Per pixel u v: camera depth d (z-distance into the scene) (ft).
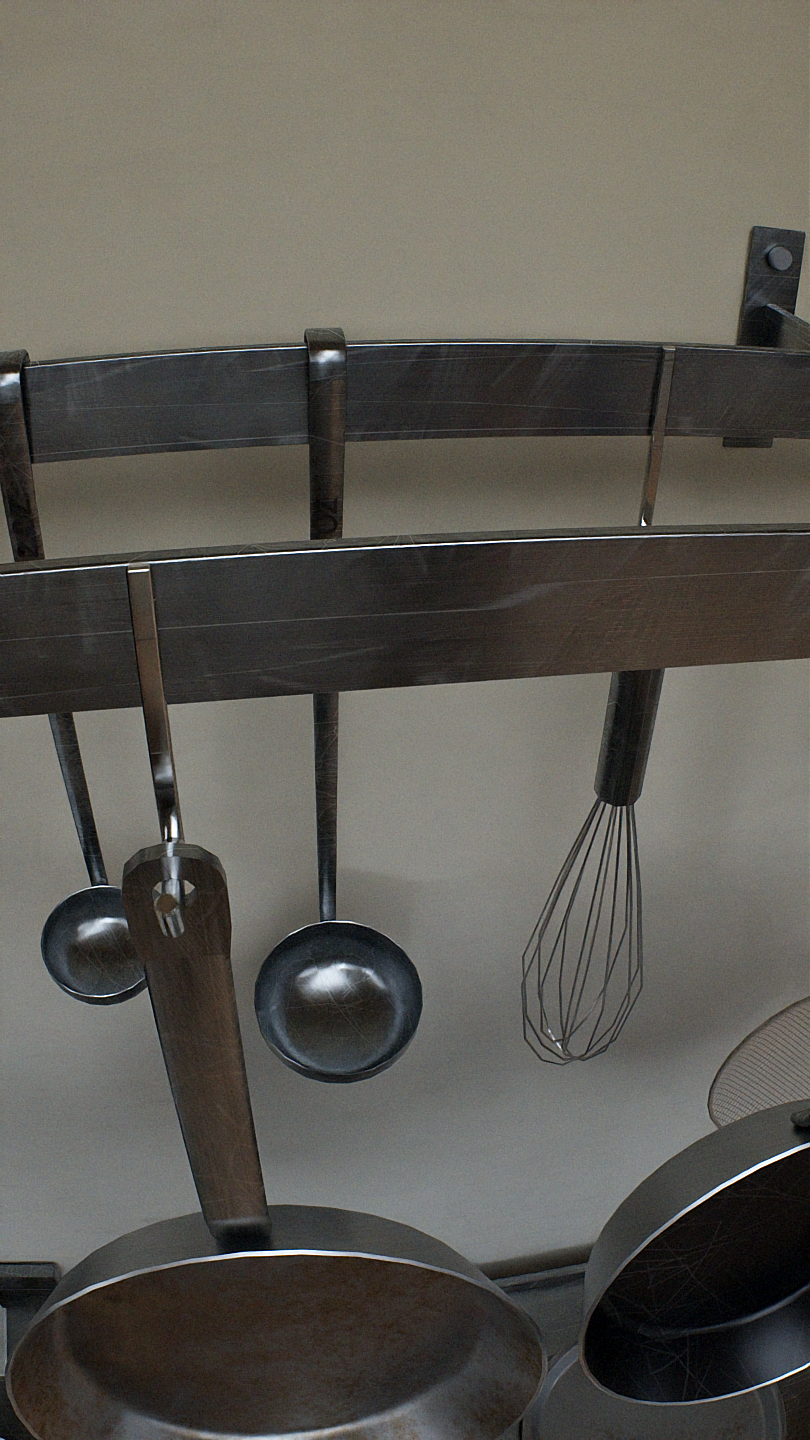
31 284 1.397
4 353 1.183
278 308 1.498
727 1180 1.302
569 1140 2.969
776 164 1.480
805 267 1.593
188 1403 1.562
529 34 1.311
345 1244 1.276
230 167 1.360
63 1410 1.420
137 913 0.865
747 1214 1.542
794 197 1.517
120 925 1.797
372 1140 2.773
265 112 1.322
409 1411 1.645
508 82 1.353
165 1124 2.577
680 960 2.555
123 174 1.334
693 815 2.265
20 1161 2.590
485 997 2.488
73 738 1.533
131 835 2.011
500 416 1.339
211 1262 1.416
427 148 1.395
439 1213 3.098
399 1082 2.631
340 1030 1.942
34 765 1.877
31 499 1.268
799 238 1.545
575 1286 3.291
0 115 1.238
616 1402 2.892
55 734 1.521
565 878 1.748
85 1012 2.279
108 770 1.914
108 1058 2.385
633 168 1.458
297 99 1.319
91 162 1.312
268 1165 2.766
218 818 2.026
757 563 0.863
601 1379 1.456
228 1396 1.568
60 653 0.791
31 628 0.774
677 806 2.239
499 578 0.827
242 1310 1.472
